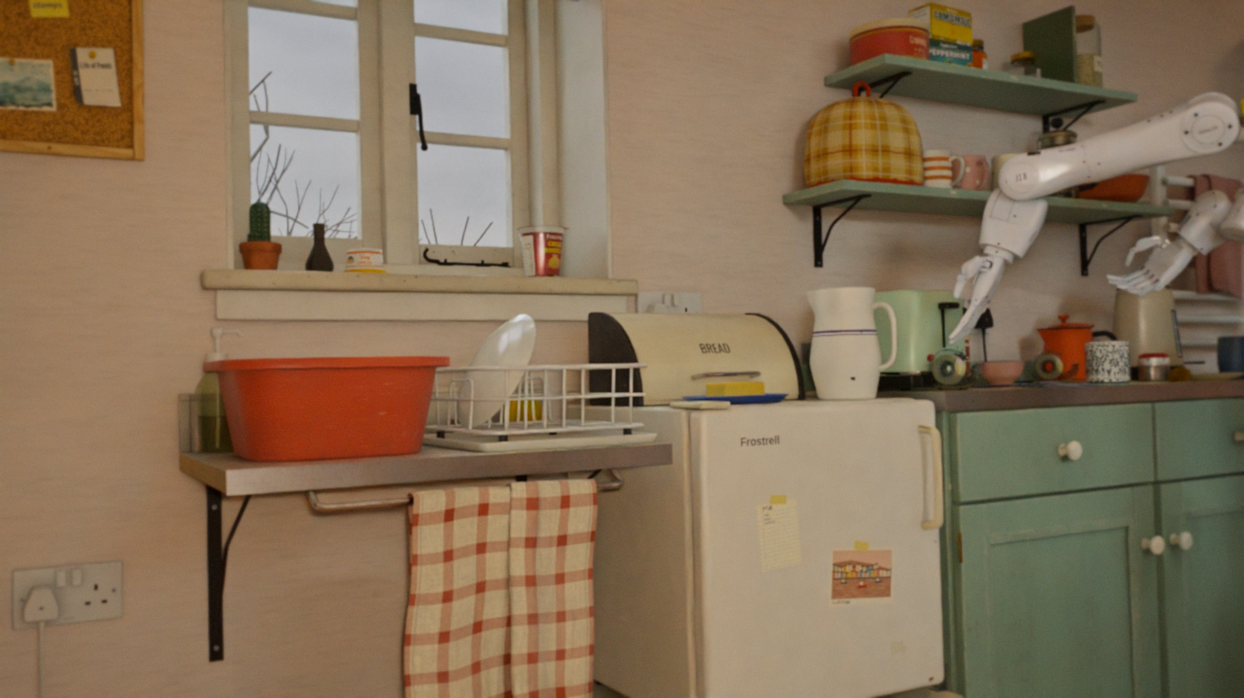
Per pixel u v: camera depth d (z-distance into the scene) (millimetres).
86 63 1689
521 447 1564
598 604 1935
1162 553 2153
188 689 1737
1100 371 2227
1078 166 1904
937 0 2588
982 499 1919
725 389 1757
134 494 1710
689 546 1679
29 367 1648
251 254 1933
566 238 2294
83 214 1691
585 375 2099
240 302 1782
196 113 1777
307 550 1835
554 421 1904
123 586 1698
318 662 1836
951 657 1897
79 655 1665
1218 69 3109
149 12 1749
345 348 1879
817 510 1738
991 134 2658
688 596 1677
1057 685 2002
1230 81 3134
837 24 2437
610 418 1890
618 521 1868
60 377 1667
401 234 2160
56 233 1672
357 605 1871
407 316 1917
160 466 1730
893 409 1823
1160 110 2975
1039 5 2758
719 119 2273
